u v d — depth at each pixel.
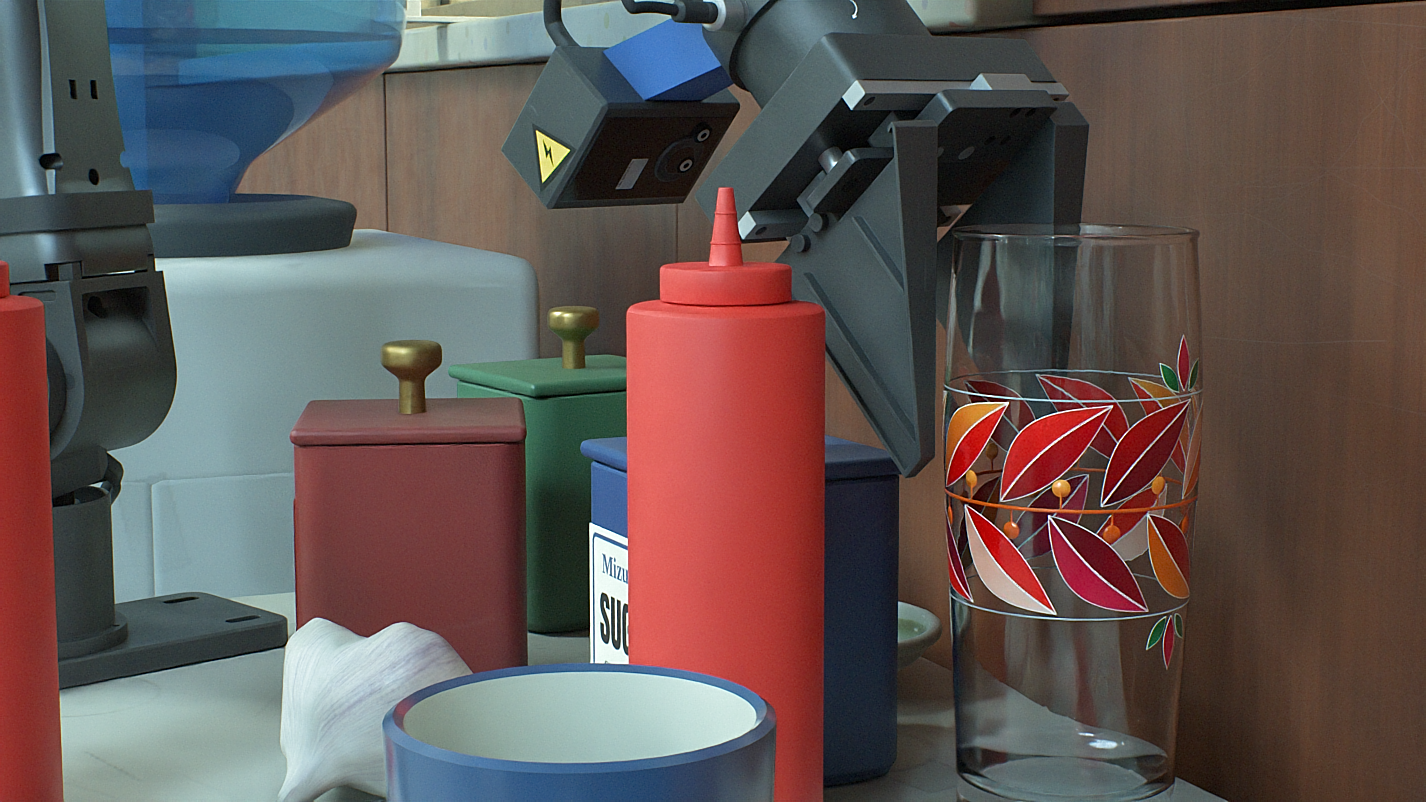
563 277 1.331
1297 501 0.690
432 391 1.101
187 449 1.058
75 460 0.817
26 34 0.791
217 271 1.059
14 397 0.621
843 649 0.690
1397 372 0.644
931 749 0.740
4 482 0.620
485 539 0.766
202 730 0.764
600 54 0.739
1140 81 0.758
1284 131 0.687
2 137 0.794
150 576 1.059
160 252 1.099
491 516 0.765
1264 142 0.696
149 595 1.059
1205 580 0.737
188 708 0.792
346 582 0.763
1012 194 0.683
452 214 1.543
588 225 1.285
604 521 0.715
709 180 0.663
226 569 1.072
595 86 0.720
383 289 1.086
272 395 1.070
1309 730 0.690
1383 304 0.648
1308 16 0.673
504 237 1.435
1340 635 0.674
